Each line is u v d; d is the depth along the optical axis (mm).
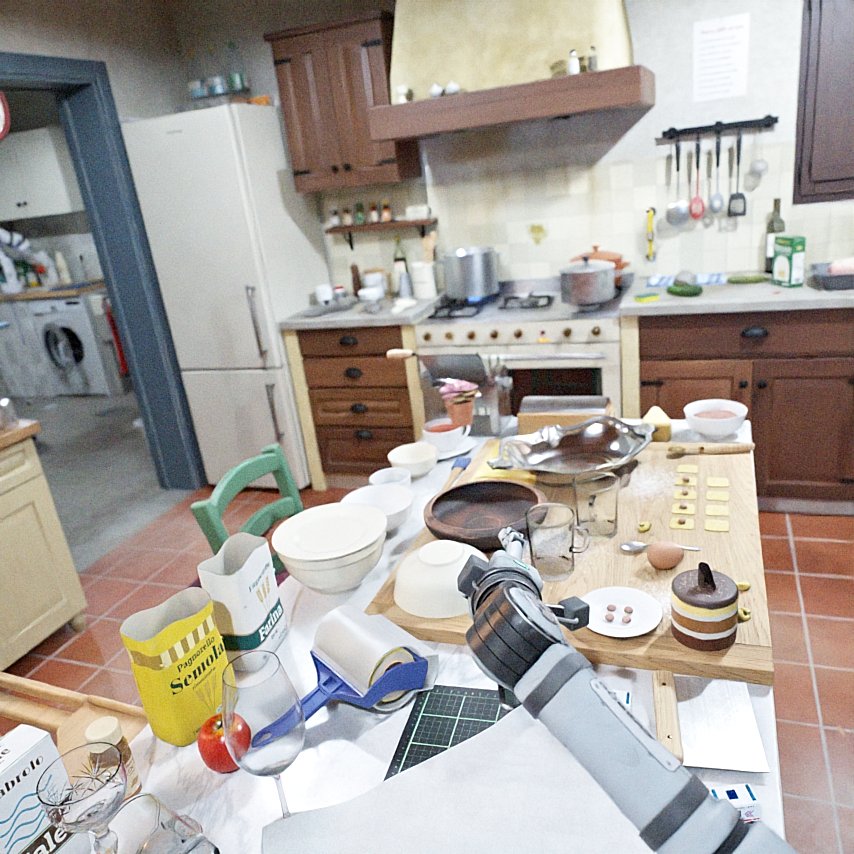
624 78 2607
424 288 3546
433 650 994
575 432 1606
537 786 819
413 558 1171
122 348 3918
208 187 3285
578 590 1131
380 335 3343
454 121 2872
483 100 2805
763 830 502
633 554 1208
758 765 802
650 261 3359
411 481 1652
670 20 2997
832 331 2670
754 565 1136
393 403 3458
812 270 2848
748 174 3094
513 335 3106
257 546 1124
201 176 3277
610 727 545
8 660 2508
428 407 1902
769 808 762
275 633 1113
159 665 900
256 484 3844
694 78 3038
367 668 926
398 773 862
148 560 3315
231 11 3640
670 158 3177
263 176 3370
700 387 2917
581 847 746
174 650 912
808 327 2694
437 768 861
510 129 3376
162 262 3529
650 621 1017
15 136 5857
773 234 3048
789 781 1806
